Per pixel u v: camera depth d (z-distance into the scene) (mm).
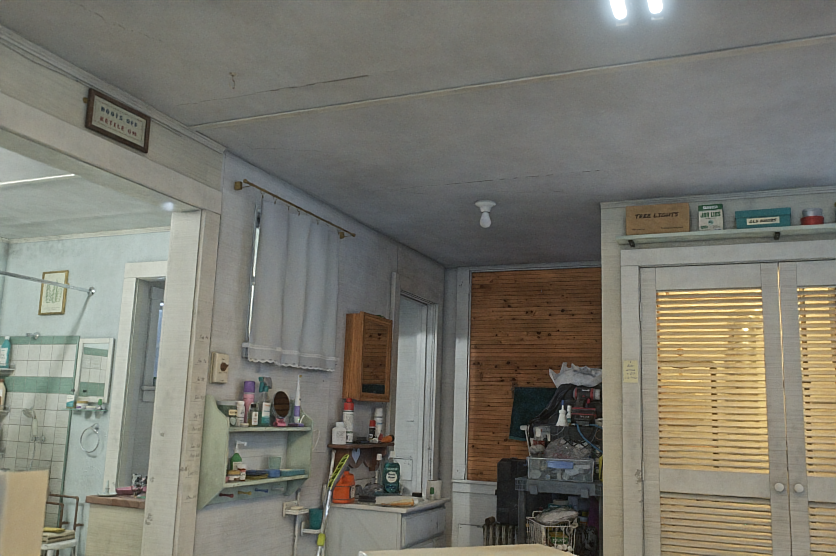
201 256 3124
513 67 2448
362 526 3887
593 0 2038
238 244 3393
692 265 3731
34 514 1658
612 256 3878
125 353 4739
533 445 4314
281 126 3030
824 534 3314
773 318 3536
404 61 2433
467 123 2932
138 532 3160
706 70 2419
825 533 3318
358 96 2716
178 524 2940
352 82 2602
